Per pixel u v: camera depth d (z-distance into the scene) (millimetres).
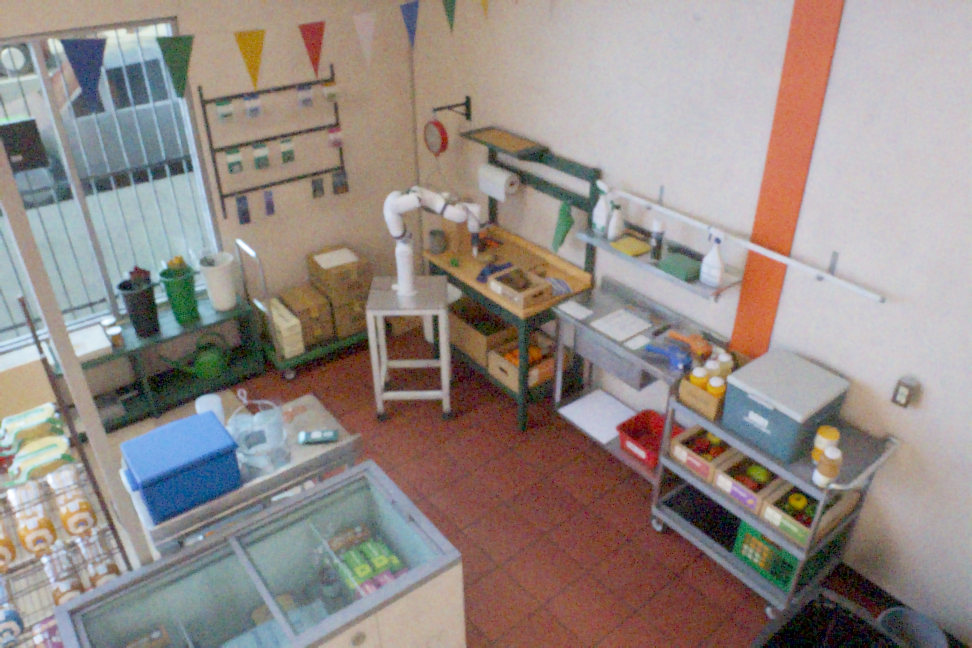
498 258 4527
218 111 4216
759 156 3099
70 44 1841
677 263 3434
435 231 4597
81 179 4228
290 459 2948
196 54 4126
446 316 4545
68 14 3647
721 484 3301
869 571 3334
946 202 2540
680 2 3152
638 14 3355
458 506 3926
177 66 2129
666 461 3478
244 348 5110
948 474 2865
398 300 4176
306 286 5109
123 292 4182
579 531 3769
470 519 3845
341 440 3097
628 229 3820
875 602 3352
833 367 3146
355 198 5203
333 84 4590
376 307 4109
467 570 3556
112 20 3785
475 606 3376
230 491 2730
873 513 3216
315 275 5024
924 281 2698
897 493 3084
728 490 3277
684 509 3686
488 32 4261
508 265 4426
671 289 3778
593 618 3315
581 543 3699
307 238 5097
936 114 2469
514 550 3664
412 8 2966
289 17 4367
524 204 4538
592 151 3905
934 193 2564
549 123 4104
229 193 4597
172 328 4468
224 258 4633
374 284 4342
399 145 5244
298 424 3188
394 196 3916
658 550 3654
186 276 4350
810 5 2688
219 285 4528
